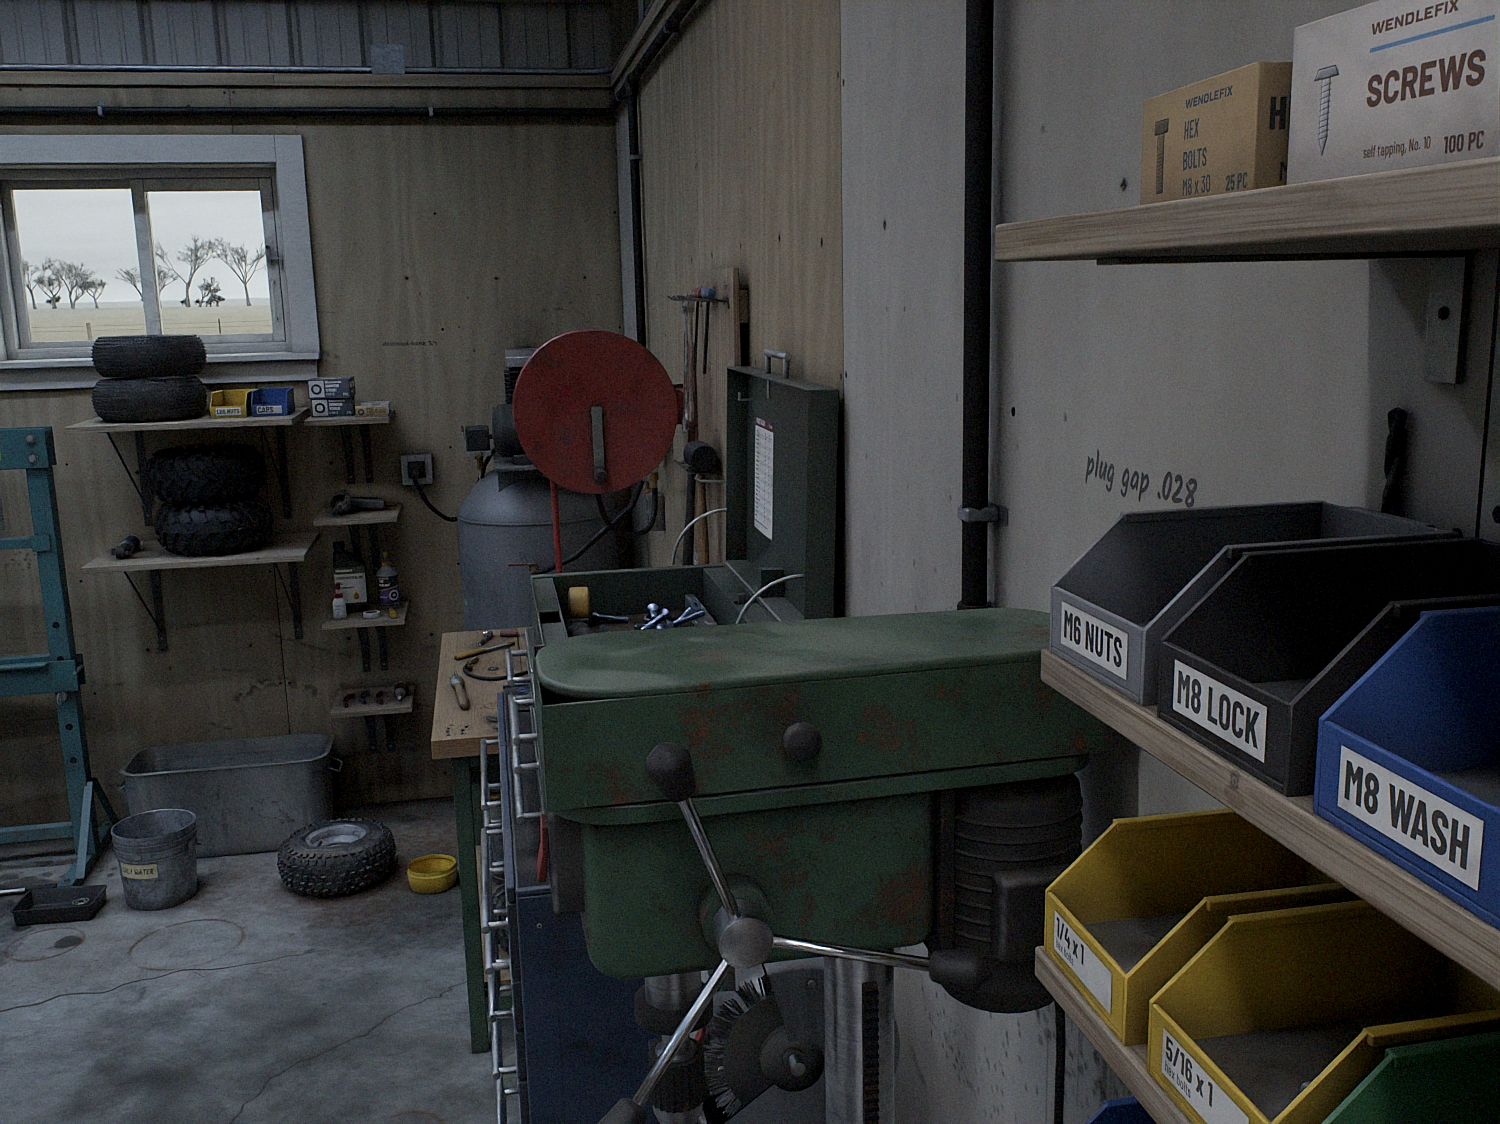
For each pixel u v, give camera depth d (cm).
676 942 101.9
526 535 412.7
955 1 134.5
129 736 457.1
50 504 409.9
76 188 436.4
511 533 412.9
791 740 94.3
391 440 455.7
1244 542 75.3
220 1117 297.8
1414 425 71.8
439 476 461.1
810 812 102.0
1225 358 89.6
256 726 464.9
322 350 445.9
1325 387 79.2
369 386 451.0
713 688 96.0
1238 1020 66.1
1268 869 79.5
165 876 398.9
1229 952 65.3
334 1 444.1
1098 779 112.9
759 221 233.1
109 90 419.1
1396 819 46.1
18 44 428.6
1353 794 48.4
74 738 424.2
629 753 95.4
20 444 404.2
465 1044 324.6
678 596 248.2
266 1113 298.8
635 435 312.3
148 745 458.9
